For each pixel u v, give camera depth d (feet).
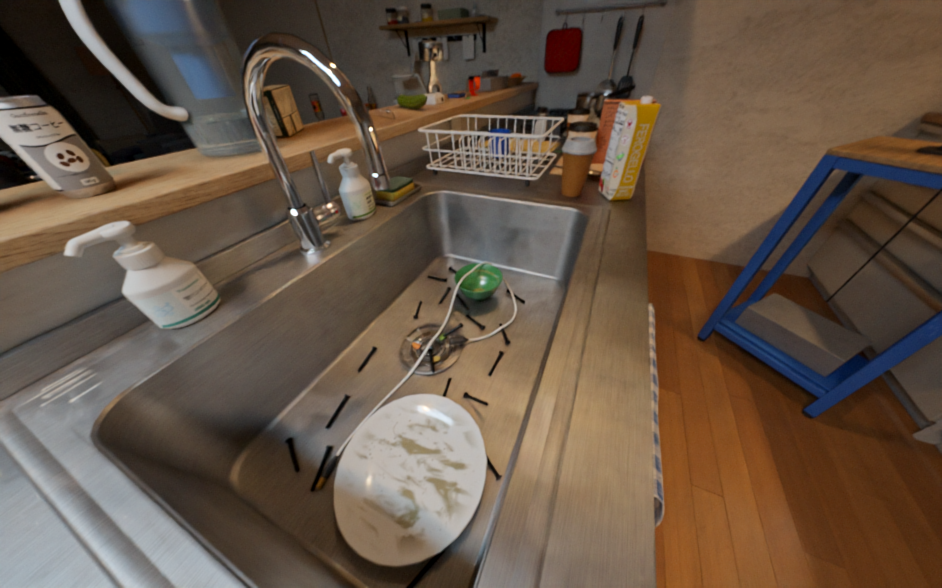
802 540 2.680
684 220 6.018
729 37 4.307
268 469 1.357
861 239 4.434
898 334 3.710
